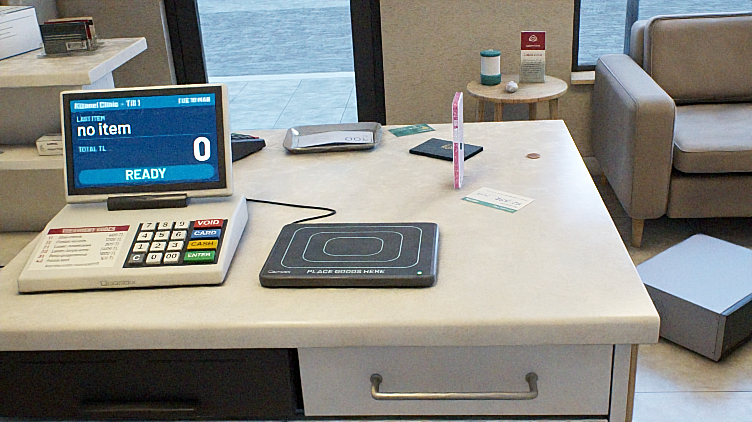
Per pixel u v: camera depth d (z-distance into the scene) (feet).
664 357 7.873
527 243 3.733
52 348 3.320
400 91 12.123
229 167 3.939
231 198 4.013
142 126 3.937
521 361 3.291
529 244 3.722
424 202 4.251
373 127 5.432
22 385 3.483
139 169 3.942
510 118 12.177
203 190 3.938
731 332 7.639
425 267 3.447
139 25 11.983
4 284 3.644
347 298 3.351
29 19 5.248
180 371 3.398
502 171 4.608
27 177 5.361
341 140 5.192
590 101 11.991
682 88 10.627
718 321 7.571
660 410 7.134
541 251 3.649
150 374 3.415
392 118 12.301
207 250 3.594
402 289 3.396
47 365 3.432
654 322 3.086
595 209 4.045
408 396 3.234
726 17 10.495
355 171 4.742
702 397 7.269
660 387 7.438
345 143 5.192
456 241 3.794
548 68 11.835
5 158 4.993
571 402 3.356
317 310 3.274
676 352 7.940
